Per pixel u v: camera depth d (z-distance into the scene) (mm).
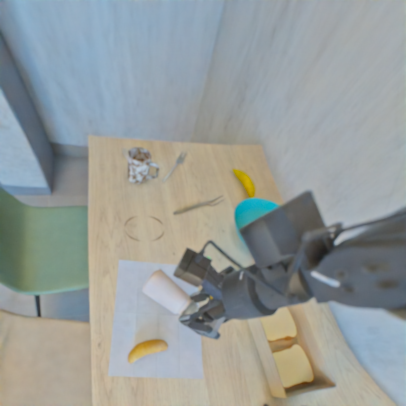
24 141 1313
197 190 811
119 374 542
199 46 1503
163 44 1472
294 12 989
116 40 1448
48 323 833
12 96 1283
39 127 1564
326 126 768
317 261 212
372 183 645
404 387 613
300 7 971
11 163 1407
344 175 695
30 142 1333
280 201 856
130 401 524
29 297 1347
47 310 1333
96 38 1444
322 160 754
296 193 828
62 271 923
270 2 1115
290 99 906
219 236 742
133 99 1581
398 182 615
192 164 865
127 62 1487
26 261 912
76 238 993
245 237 252
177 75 1542
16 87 1381
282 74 967
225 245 731
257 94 1073
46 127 1676
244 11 1269
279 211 207
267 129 983
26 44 1474
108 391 525
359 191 661
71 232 1001
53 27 1437
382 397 610
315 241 228
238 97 1204
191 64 1530
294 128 863
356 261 173
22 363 778
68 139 1733
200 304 641
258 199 742
